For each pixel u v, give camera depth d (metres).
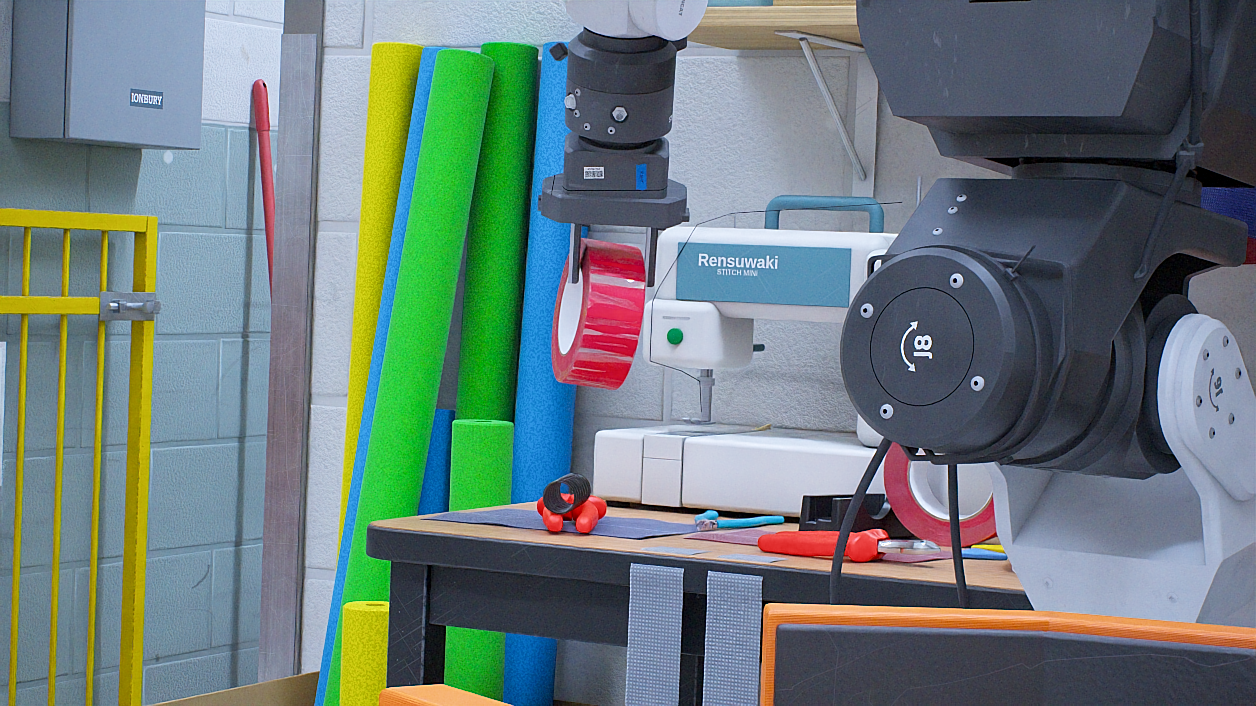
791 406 2.782
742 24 2.527
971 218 1.570
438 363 2.803
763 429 2.699
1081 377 1.523
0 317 4.499
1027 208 1.558
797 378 2.779
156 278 4.867
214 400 5.035
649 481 2.516
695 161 2.833
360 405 2.927
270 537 3.087
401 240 2.880
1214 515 1.638
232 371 5.081
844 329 1.524
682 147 2.840
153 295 4.716
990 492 2.479
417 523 2.315
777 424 2.790
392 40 3.011
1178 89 1.542
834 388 2.759
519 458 2.831
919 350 1.493
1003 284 1.478
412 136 2.895
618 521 2.388
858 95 2.735
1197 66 1.514
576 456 2.904
